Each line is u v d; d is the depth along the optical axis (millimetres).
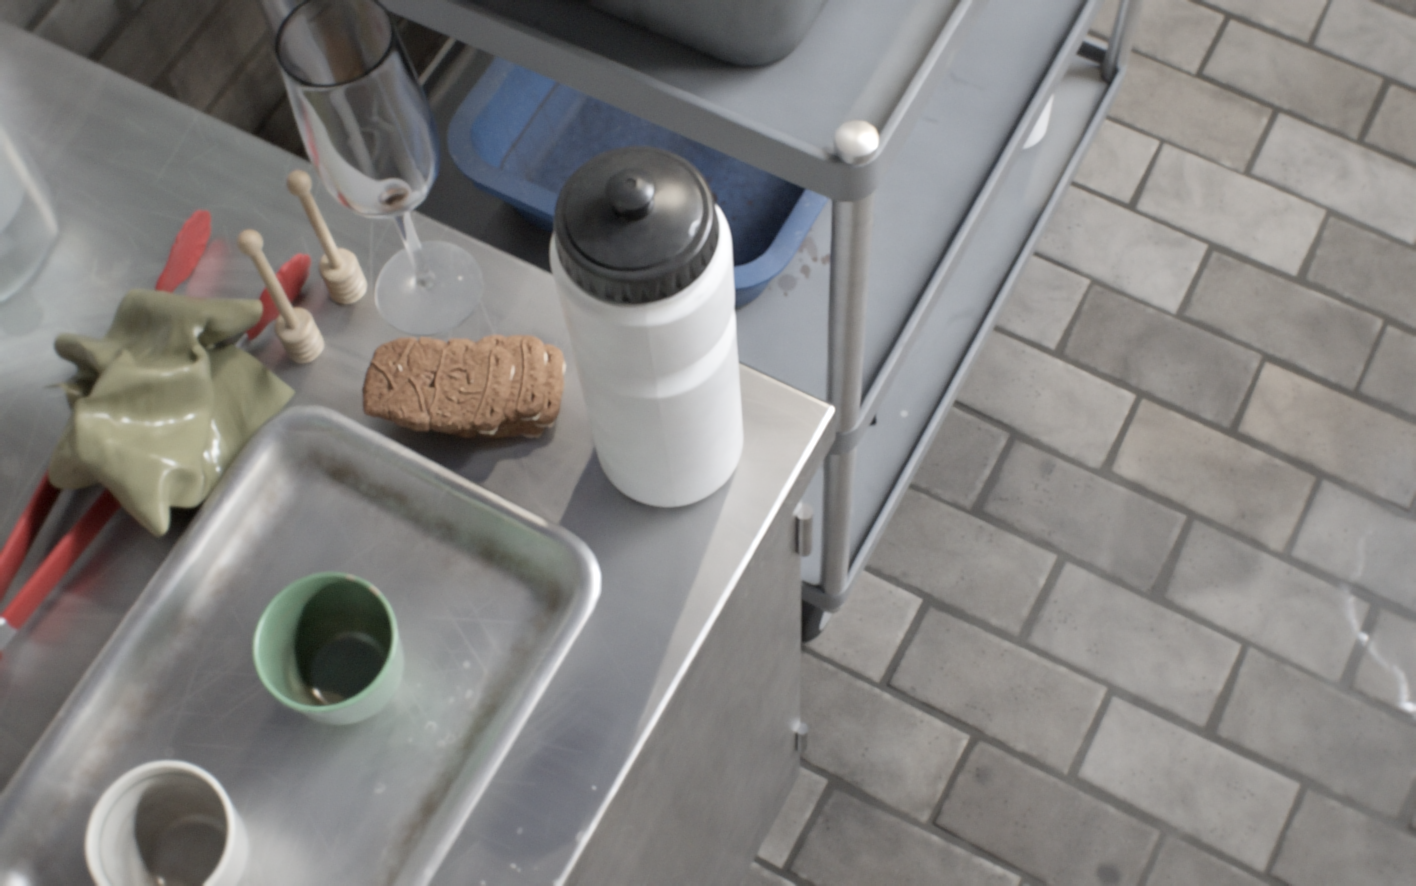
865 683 1733
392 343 876
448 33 1055
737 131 983
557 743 815
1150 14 2078
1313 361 1866
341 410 896
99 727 817
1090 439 1836
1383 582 1754
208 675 835
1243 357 1871
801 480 883
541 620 840
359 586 794
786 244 1255
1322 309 1893
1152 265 1925
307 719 824
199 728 824
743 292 1304
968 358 1689
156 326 867
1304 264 1922
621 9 1019
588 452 880
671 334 701
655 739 831
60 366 915
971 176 1392
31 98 994
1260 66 2040
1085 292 1917
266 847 798
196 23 1354
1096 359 1878
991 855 1653
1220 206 1956
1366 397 1848
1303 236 1935
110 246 947
